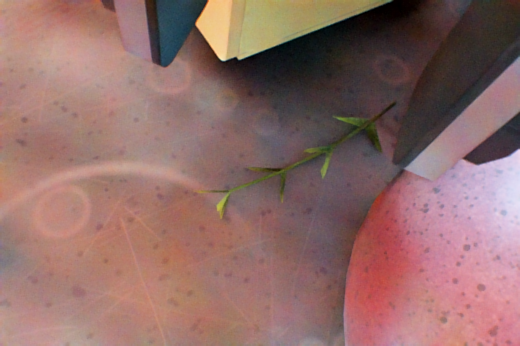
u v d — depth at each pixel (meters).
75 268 0.120
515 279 0.074
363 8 0.155
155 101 0.142
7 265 0.118
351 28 0.163
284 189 0.137
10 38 0.143
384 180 0.142
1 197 0.125
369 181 0.141
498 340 0.073
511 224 0.077
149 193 0.131
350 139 0.146
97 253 0.123
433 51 0.164
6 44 0.142
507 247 0.076
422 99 0.077
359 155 0.144
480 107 0.058
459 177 0.087
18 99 0.136
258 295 0.124
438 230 0.082
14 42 0.143
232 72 0.149
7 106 0.135
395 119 0.151
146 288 0.121
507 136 0.067
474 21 0.066
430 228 0.083
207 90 0.146
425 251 0.082
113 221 0.126
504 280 0.074
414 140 0.071
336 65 0.156
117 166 0.132
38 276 0.119
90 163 0.132
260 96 0.147
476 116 0.060
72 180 0.129
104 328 0.116
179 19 0.077
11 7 0.147
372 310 0.088
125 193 0.130
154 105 0.141
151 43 0.073
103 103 0.139
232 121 0.143
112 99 0.140
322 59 0.156
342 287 0.128
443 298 0.078
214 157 0.137
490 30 0.058
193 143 0.138
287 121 0.145
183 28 0.081
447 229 0.081
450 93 0.063
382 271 0.088
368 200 0.139
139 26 0.071
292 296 0.125
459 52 0.067
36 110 0.135
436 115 0.065
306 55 0.156
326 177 0.140
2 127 0.132
